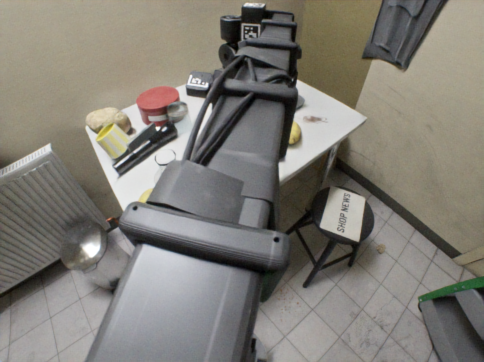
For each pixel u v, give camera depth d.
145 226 0.071
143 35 0.812
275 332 1.008
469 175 0.936
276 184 0.099
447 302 0.969
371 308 1.052
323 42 1.276
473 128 0.843
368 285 1.136
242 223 0.082
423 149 1.094
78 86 0.767
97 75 0.793
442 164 1.033
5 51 0.553
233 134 0.114
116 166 0.670
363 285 1.138
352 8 1.017
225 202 0.086
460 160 0.945
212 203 0.084
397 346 0.915
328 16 1.150
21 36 0.556
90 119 0.718
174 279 0.067
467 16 0.710
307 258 1.260
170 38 0.893
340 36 1.166
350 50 1.167
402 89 1.042
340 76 1.314
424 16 0.780
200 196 0.085
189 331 0.057
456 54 0.775
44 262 1.005
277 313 1.069
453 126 0.909
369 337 0.956
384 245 1.240
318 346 0.952
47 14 0.564
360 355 0.905
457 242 1.122
